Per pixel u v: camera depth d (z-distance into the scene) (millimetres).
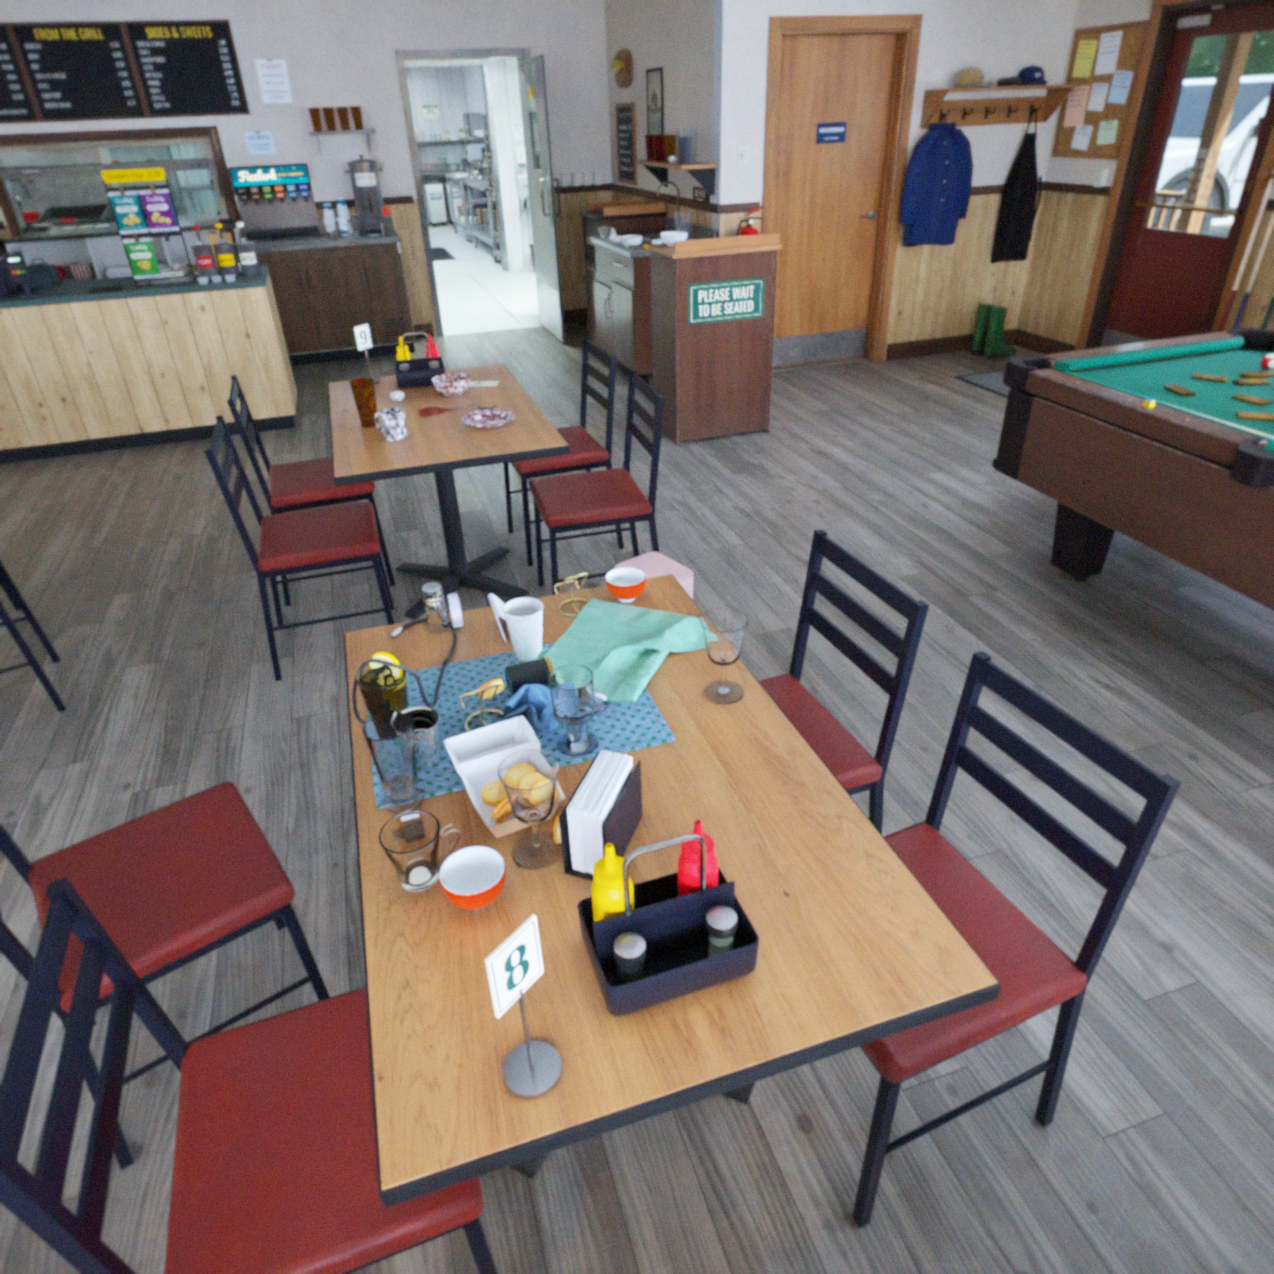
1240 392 3021
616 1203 1566
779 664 3055
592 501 3175
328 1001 1408
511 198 10608
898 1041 1312
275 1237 1111
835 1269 1465
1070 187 6044
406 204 7276
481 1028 1045
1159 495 2725
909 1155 1619
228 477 2802
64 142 6393
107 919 1570
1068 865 2213
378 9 6586
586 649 1764
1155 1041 1796
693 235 6087
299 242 6663
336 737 2783
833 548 1939
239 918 1582
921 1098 1711
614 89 7168
